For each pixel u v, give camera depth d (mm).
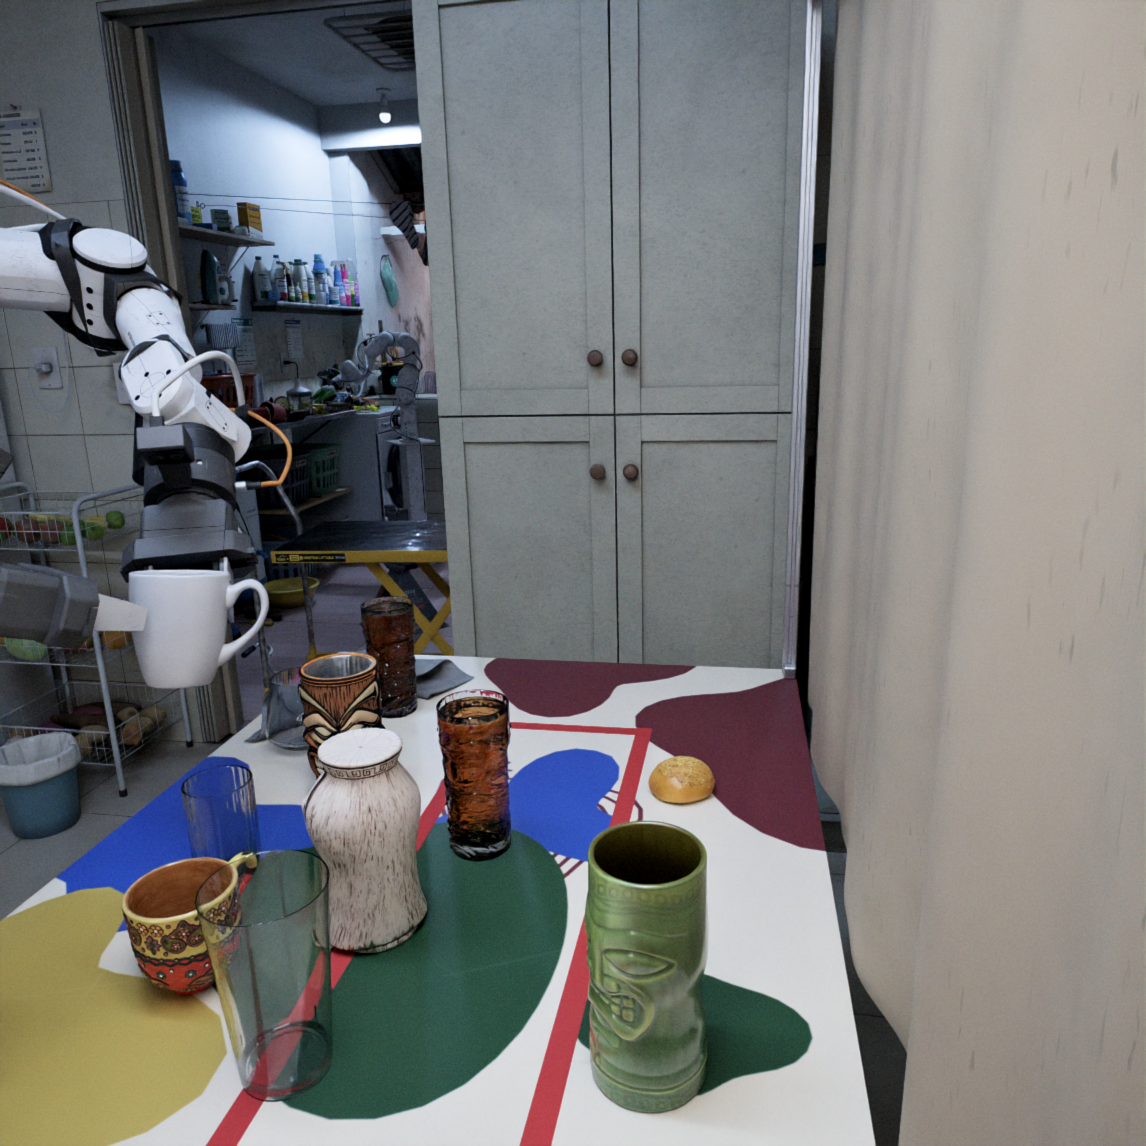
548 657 2070
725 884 838
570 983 714
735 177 1733
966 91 474
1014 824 368
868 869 683
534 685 1334
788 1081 615
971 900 404
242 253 4873
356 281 5951
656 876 633
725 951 747
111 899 840
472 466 1984
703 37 1681
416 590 3897
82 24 2328
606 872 619
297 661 3564
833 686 961
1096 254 301
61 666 2831
